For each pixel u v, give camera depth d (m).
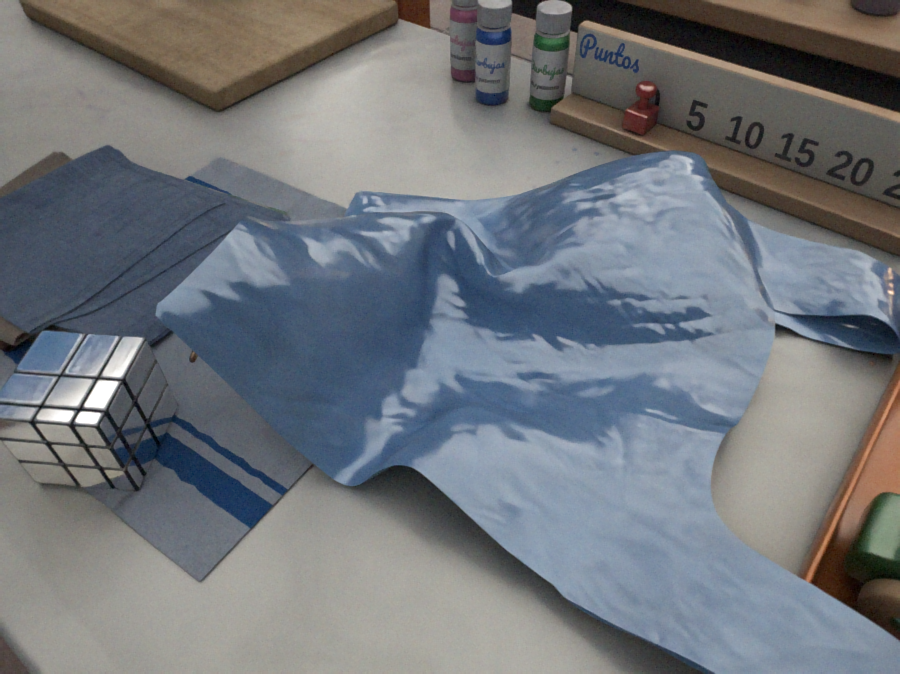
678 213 0.411
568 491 0.338
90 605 0.326
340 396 0.368
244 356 0.314
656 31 0.767
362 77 0.671
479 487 0.330
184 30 0.698
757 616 0.283
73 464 0.352
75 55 0.713
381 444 0.380
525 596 0.325
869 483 0.359
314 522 0.353
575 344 0.413
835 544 0.337
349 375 0.369
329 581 0.332
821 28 0.637
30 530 0.352
